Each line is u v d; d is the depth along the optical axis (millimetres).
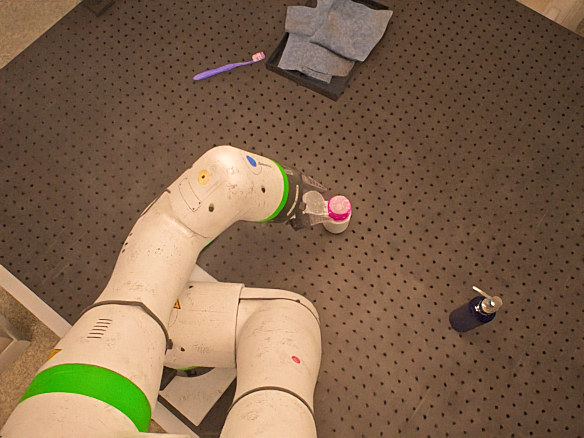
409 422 970
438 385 995
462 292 1060
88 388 463
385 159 1165
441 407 981
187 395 968
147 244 678
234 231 1098
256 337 679
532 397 990
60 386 461
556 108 1221
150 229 705
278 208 791
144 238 689
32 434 419
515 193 1141
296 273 1068
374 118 1203
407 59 1264
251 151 1166
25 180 1131
